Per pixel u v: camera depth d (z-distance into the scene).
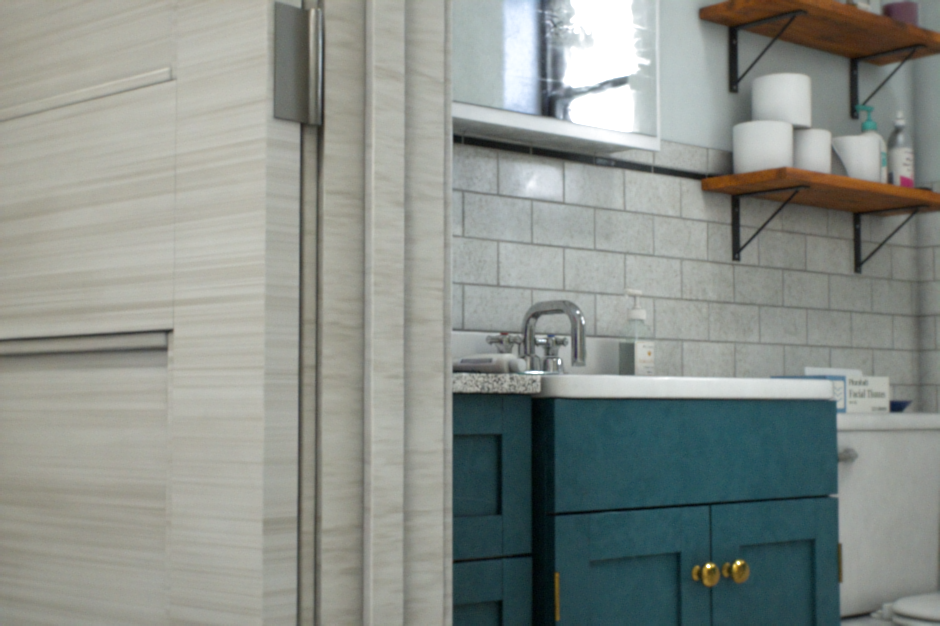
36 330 1.281
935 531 2.859
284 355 1.091
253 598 1.071
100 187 1.226
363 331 1.143
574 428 1.867
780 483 2.136
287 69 1.104
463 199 2.373
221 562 1.097
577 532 1.862
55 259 1.267
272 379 1.082
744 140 2.710
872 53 3.051
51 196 1.275
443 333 1.204
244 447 1.086
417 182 1.186
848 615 2.675
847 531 2.670
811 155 2.768
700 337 2.737
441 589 1.182
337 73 1.139
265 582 1.068
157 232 1.171
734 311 2.805
